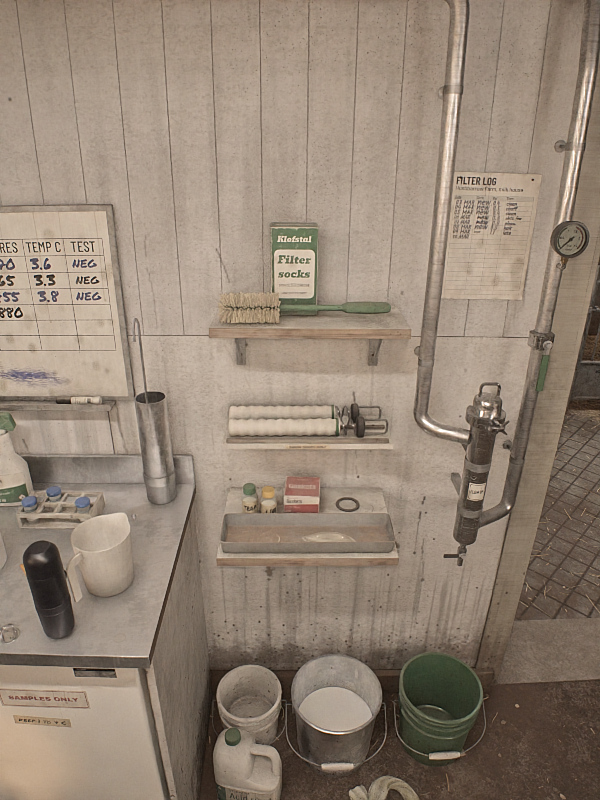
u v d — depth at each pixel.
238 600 1.779
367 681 1.750
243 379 1.453
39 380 1.425
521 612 2.297
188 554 1.490
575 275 1.340
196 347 1.414
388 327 1.210
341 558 1.325
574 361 1.438
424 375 1.353
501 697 1.930
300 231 1.205
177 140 1.207
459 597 1.791
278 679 1.790
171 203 1.263
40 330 1.370
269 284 1.347
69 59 1.133
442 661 1.807
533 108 1.189
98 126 1.191
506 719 1.851
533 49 1.139
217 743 1.525
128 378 1.429
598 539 2.728
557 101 1.182
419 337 1.412
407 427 1.521
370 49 1.138
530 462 1.566
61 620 1.040
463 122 1.200
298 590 1.765
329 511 1.493
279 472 1.575
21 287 1.323
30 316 1.354
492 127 1.205
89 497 1.501
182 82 1.158
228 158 1.225
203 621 1.739
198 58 1.139
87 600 1.160
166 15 1.104
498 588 1.767
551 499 3.044
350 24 1.117
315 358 1.432
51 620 1.029
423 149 1.223
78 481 1.560
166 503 1.483
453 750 1.671
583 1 1.099
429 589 1.773
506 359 1.441
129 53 1.132
